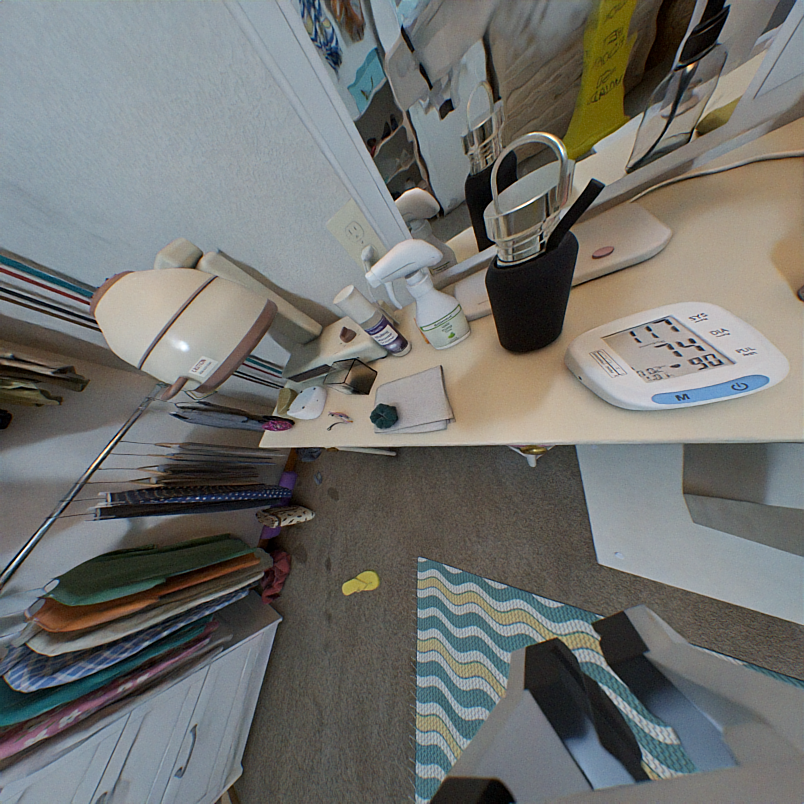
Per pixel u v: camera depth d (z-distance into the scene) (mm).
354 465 1325
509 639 619
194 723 786
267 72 221
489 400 274
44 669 565
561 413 221
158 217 363
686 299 206
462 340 352
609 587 563
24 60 222
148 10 193
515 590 660
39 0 191
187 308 272
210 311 284
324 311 568
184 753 754
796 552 323
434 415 298
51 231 397
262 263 438
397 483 1086
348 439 401
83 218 371
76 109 252
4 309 635
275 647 1044
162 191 326
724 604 466
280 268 447
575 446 744
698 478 557
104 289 261
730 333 150
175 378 319
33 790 548
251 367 873
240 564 946
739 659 430
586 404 212
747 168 229
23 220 380
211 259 370
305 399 502
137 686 678
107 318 264
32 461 825
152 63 219
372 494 1143
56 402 758
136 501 768
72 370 735
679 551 523
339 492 1290
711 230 221
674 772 416
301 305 551
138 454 1053
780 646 416
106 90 237
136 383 1097
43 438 853
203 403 1029
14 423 811
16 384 612
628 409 192
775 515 347
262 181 308
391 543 957
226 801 830
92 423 958
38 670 560
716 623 461
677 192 261
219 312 289
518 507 755
